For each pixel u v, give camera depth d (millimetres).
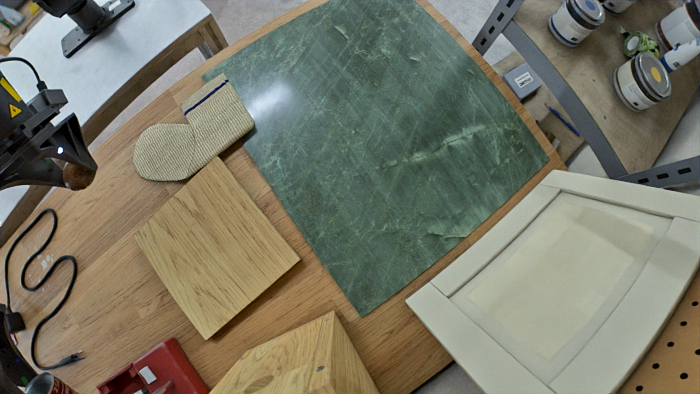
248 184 422
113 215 413
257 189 421
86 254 402
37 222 409
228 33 1454
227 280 382
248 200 400
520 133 435
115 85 435
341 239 408
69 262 399
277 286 399
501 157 428
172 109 442
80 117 425
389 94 443
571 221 322
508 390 207
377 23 466
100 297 391
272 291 398
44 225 409
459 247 408
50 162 274
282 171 423
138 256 403
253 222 395
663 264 190
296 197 417
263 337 387
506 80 818
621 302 197
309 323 382
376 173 423
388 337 388
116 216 413
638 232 240
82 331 380
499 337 264
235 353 382
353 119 436
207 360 380
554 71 402
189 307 375
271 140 430
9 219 403
